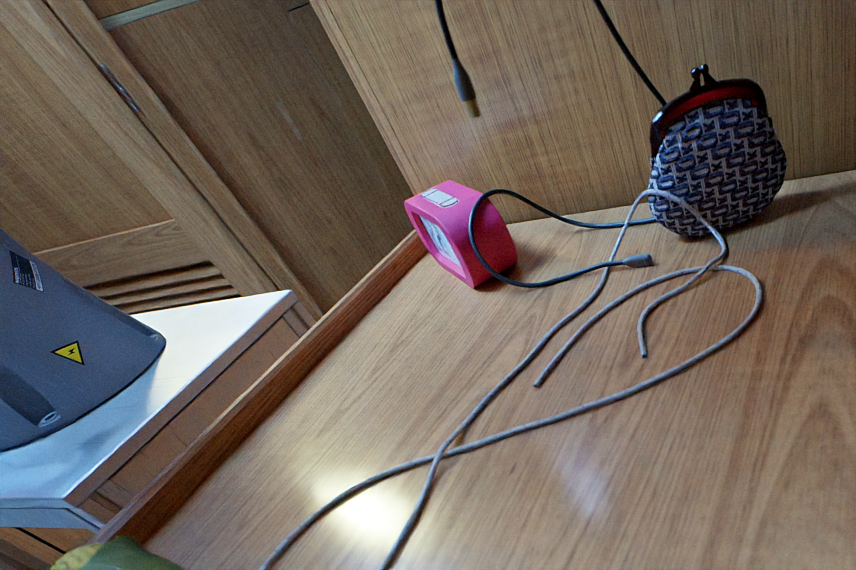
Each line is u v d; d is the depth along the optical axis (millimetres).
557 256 538
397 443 397
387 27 508
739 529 275
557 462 341
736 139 436
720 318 400
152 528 398
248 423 457
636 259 474
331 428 433
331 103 1608
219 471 432
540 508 318
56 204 1326
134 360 680
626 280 472
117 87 1110
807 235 446
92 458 570
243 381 698
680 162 441
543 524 310
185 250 1353
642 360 389
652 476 313
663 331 407
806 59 453
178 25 1246
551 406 380
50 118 1160
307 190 1551
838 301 378
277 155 1468
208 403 659
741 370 355
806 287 398
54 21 1022
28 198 1327
